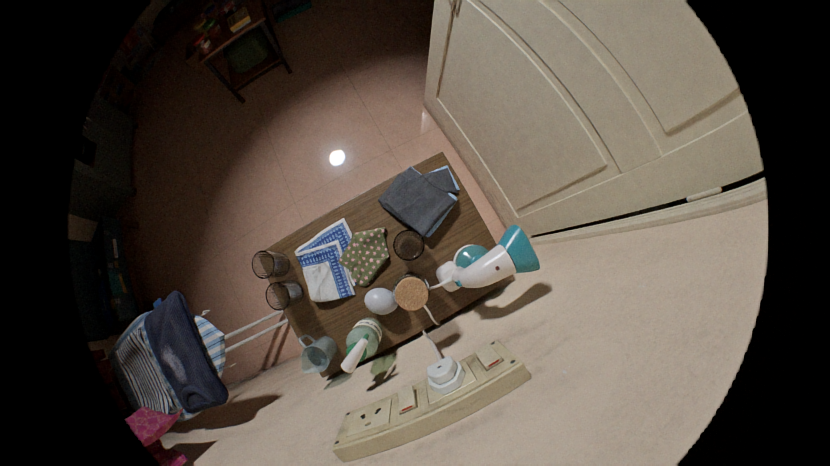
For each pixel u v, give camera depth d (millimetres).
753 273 73
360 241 650
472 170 1386
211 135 1420
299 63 1501
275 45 1186
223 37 918
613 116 439
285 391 667
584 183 666
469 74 871
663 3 138
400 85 1495
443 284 583
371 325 569
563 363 243
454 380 272
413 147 1448
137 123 1392
